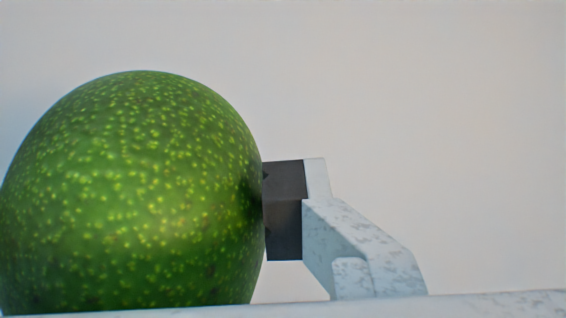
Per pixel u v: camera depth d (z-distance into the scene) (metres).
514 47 0.336
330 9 0.326
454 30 0.333
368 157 0.339
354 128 0.336
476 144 0.342
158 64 0.324
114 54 0.321
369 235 0.072
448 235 0.349
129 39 0.321
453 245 0.350
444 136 0.340
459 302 0.052
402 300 0.053
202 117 0.094
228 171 0.092
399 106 0.336
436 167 0.342
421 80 0.335
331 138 0.336
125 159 0.082
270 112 0.331
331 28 0.328
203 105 0.097
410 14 0.330
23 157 0.089
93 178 0.080
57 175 0.082
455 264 0.351
